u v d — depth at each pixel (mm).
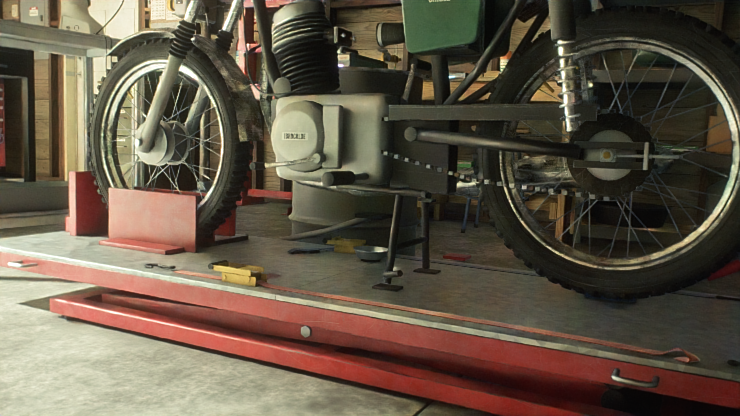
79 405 1211
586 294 1471
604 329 1232
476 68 1383
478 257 2933
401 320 1270
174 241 1874
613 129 1296
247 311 1440
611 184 1306
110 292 1861
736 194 1244
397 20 4477
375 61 3885
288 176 1656
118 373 1376
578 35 1346
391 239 1498
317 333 1459
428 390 1271
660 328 1254
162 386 1316
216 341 1506
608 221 3485
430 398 1271
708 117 3586
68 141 5949
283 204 4840
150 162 1878
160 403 1234
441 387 1258
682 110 3721
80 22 2885
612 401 1206
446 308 1341
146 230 1921
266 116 1825
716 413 1290
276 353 1431
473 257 2928
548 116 1298
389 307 1325
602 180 1313
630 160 1290
